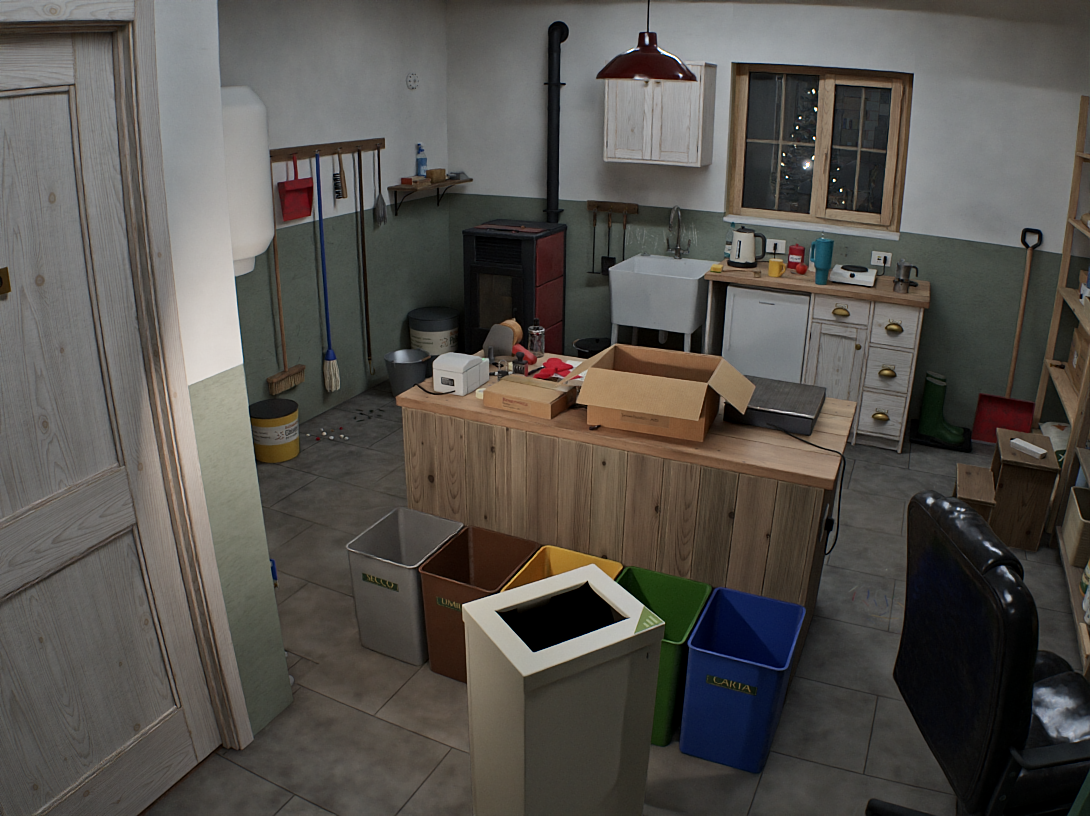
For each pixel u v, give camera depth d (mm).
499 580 2913
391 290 5483
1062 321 4341
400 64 5110
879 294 4266
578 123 5307
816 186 4902
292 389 4740
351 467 4300
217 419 2126
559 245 5353
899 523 3733
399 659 2821
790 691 2656
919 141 4411
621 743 1835
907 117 4525
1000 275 4435
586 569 1969
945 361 4741
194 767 2281
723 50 4742
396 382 5210
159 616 2092
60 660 1812
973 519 1560
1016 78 4042
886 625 2985
